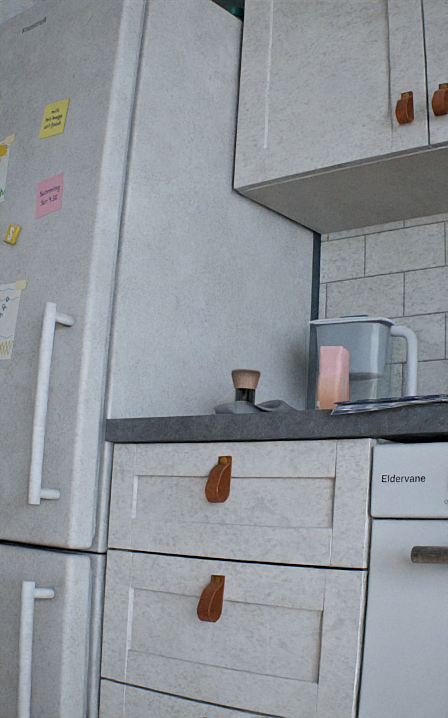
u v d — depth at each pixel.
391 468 1.169
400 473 1.159
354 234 2.013
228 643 1.295
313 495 1.255
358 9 1.723
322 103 1.736
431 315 1.847
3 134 1.821
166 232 1.684
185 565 1.367
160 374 1.639
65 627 1.414
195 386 1.710
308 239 2.050
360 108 1.673
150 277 1.641
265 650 1.250
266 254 1.920
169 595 1.387
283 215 1.982
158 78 1.701
